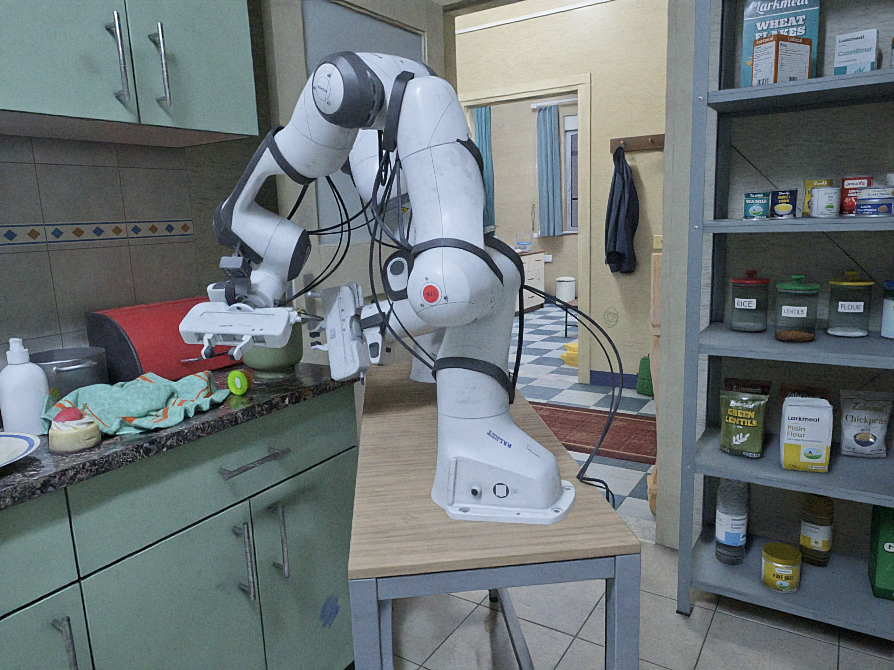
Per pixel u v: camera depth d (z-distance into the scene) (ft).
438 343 5.502
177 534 3.911
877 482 5.574
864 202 5.297
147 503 3.725
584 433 11.810
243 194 3.750
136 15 4.351
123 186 5.392
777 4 5.854
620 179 13.531
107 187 5.278
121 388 4.277
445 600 6.871
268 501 4.515
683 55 6.709
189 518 3.974
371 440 4.141
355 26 6.859
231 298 3.948
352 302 4.381
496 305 3.039
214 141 5.477
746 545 6.930
